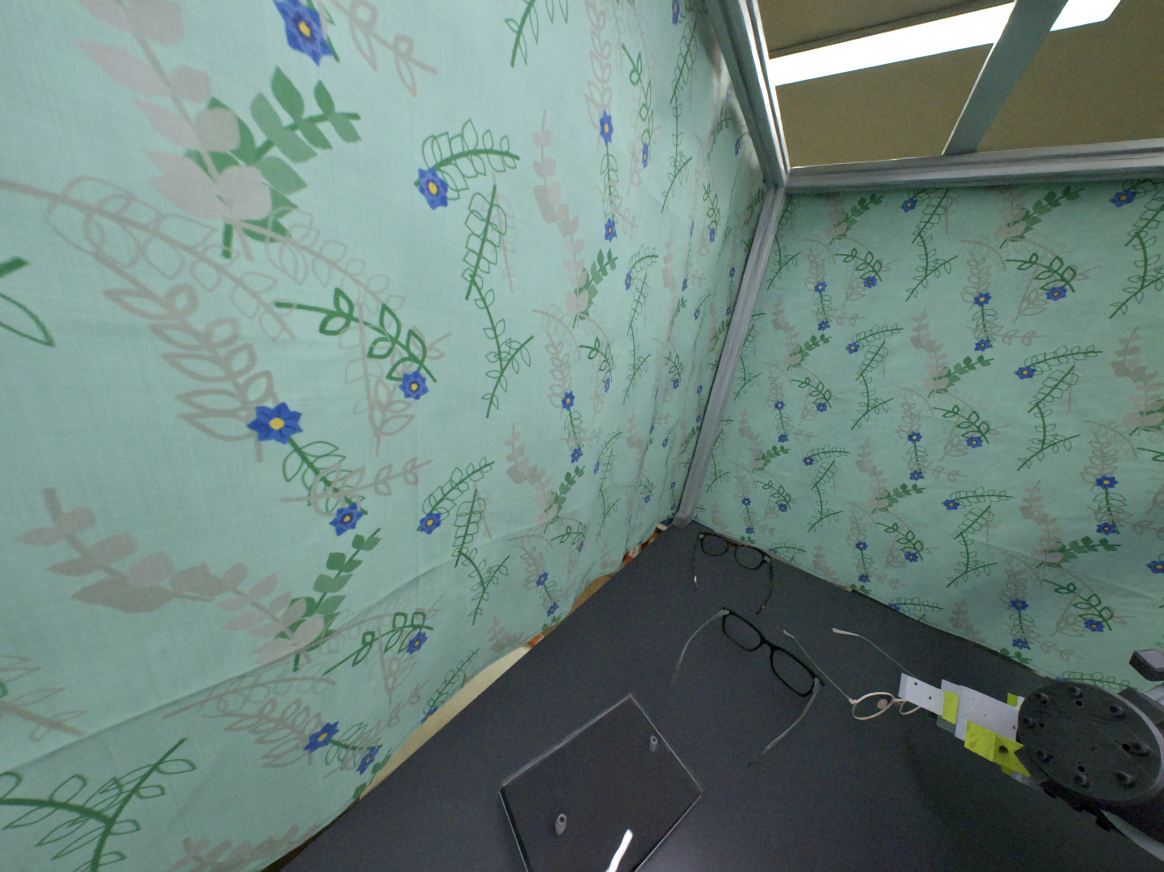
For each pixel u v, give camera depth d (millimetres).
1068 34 649
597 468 455
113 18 103
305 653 208
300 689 212
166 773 178
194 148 122
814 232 622
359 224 173
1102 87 736
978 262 518
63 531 128
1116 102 763
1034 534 540
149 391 131
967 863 309
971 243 518
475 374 260
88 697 148
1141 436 470
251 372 151
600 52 249
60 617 134
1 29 92
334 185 159
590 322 336
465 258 226
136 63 108
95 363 120
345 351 182
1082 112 803
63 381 117
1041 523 534
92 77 104
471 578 330
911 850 311
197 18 115
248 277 142
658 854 279
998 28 634
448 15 178
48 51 98
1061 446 506
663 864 274
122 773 165
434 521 273
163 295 126
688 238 456
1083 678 532
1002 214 498
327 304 169
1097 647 519
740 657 480
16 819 144
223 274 136
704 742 366
